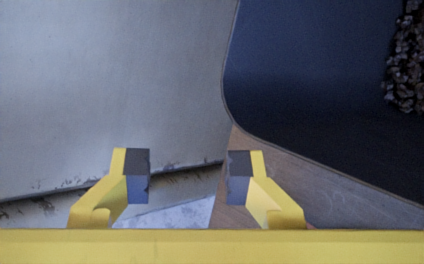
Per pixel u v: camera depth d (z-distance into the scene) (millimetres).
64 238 140
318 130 140
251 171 179
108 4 486
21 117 451
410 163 124
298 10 143
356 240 147
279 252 141
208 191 757
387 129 161
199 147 697
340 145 128
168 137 633
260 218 181
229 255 139
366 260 142
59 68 466
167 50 576
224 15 639
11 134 449
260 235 146
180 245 141
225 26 648
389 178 108
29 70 441
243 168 180
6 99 433
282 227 158
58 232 142
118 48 515
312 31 153
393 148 137
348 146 129
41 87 457
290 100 150
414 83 202
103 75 512
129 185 177
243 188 181
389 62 202
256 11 128
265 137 121
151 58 559
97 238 140
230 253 140
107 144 551
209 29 624
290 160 281
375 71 202
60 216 532
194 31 602
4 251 134
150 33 545
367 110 184
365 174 108
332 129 145
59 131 491
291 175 281
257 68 137
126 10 506
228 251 140
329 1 154
